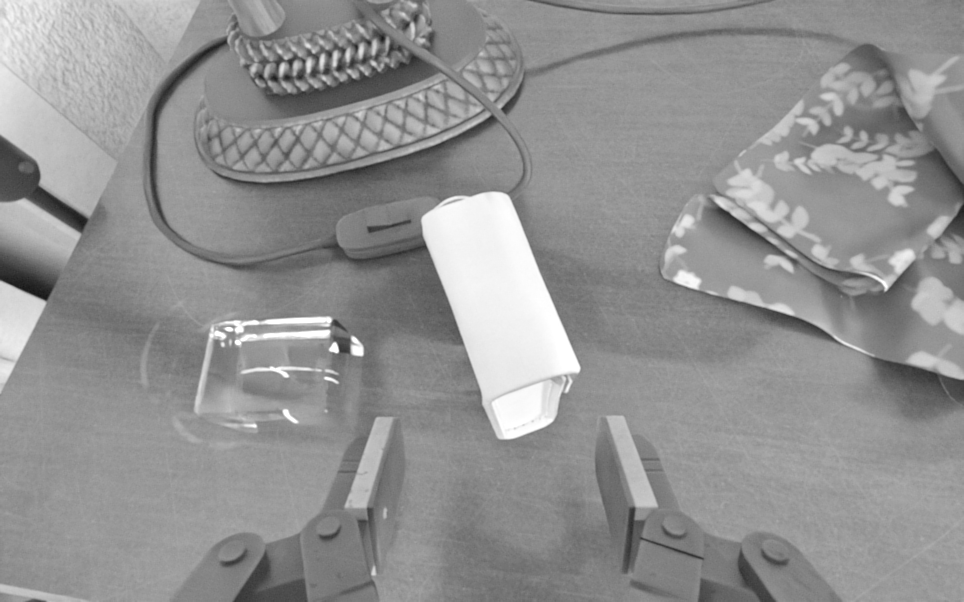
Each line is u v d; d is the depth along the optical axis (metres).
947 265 0.249
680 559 0.103
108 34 0.547
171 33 0.584
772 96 0.322
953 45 0.325
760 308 0.267
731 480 0.235
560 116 0.330
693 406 0.250
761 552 0.104
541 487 0.241
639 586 0.093
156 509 0.253
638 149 0.314
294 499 0.249
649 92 0.332
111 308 0.302
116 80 0.561
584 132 0.323
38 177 0.350
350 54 0.293
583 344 0.268
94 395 0.280
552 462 0.245
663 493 0.126
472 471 0.247
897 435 0.237
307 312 0.289
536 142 0.323
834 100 0.302
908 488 0.228
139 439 0.268
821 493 0.230
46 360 0.292
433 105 0.315
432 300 0.285
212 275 0.305
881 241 0.250
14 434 0.275
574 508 0.237
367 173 0.325
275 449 0.260
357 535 0.110
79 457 0.267
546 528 0.234
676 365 0.259
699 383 0.254
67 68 0.506
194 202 0.328
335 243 0.293
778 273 0.263
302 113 0.305
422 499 0.244
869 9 0.344
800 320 0.263
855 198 0.269
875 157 0.280
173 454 0.263
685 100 0.326
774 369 0.254
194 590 0.099
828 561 0.219
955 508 0.223
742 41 0.342
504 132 0.329
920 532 0.221
